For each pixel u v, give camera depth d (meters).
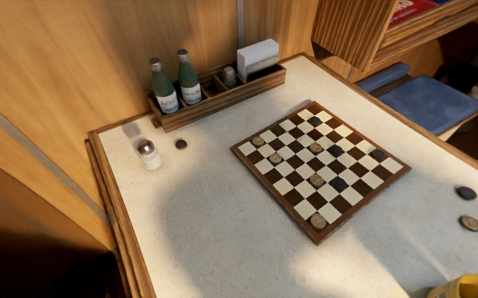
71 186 0.804
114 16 0.569
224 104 0.747
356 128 0.704
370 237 0.519
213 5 0.665
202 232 0.527
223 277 0.475
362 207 0.544
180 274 0.480
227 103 0.751
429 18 0.817
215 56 0.765
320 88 0.815
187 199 0.574
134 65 0.657
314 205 0.546
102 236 1.052
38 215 0.708
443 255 0.501
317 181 0.574
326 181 0.583
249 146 0.650
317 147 0.636
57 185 0.778
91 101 0.662
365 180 0.584
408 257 0.497
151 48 0.652
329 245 0.509
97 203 0.913
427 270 0.485
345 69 1.196
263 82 0.775
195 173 0.618
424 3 0.910
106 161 0.644
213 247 0.508
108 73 0.638
